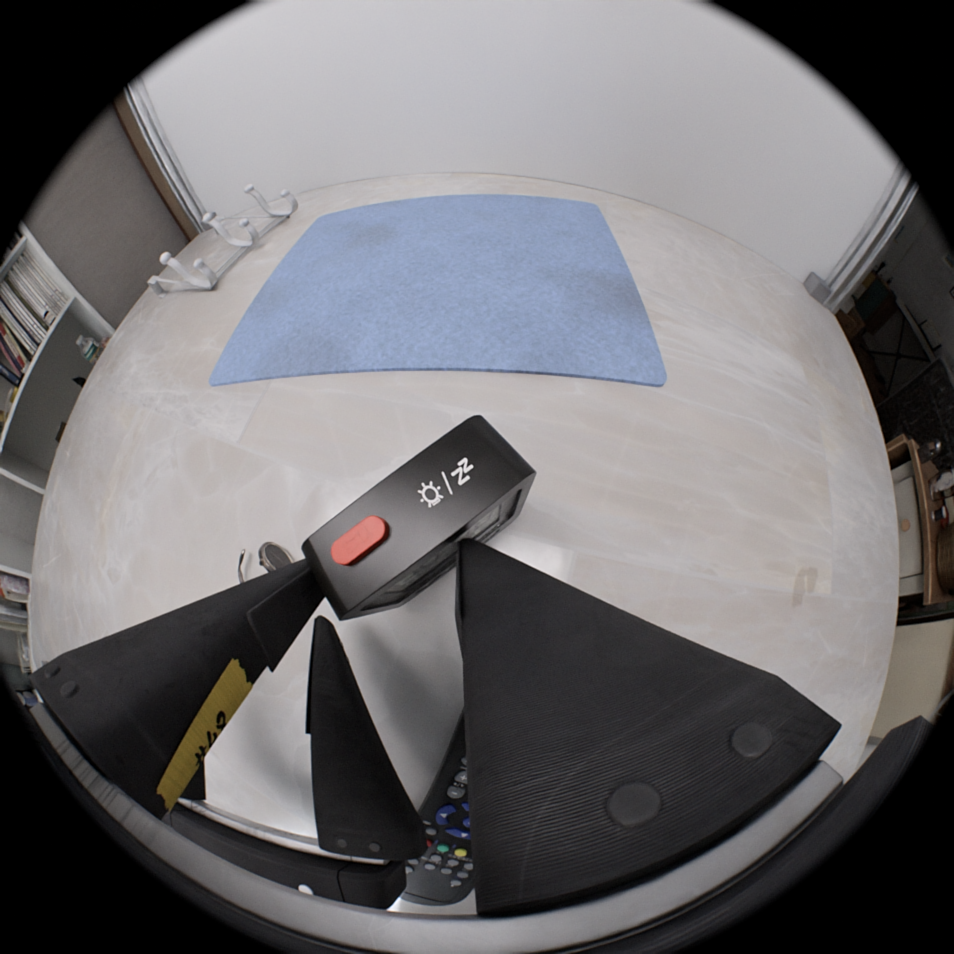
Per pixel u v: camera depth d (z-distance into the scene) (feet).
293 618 0.240
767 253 0.935
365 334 0.721
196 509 0.587
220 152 0.846
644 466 0.588
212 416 0.683
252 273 0.948
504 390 0.657
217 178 1.060
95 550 0.538
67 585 0.469
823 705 0.318
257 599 0.208
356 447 0.624
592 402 0.641
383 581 0.282
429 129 0.942
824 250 0.659
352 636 0.495
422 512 0.304
